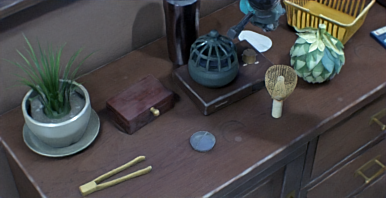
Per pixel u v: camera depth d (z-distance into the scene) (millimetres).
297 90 1348
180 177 1188
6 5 1132
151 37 1467
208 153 1228
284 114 1299
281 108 1278
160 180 1183
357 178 1630
